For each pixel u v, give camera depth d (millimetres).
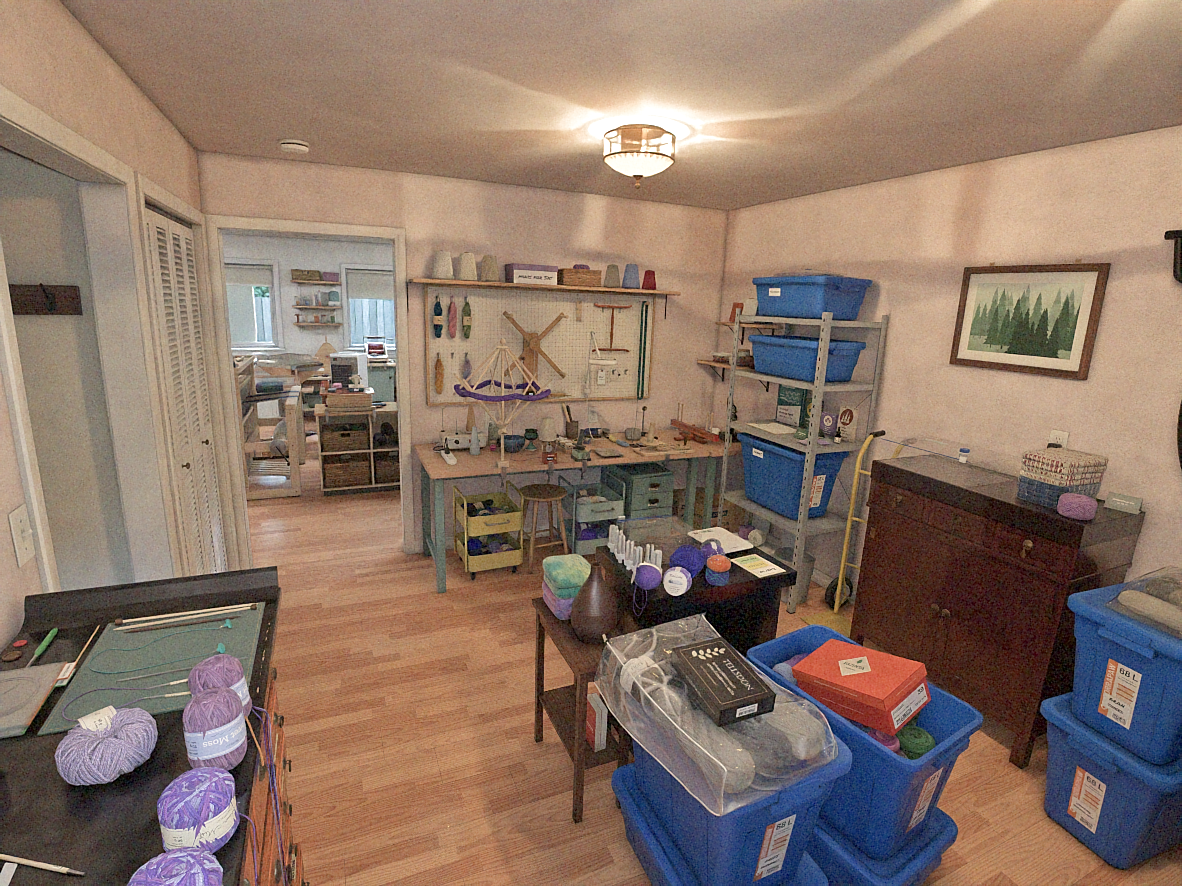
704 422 4726
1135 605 1776
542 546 4173
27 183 1854
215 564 3122
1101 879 1771
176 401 2551
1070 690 2249
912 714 1624
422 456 3530
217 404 3254
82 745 748
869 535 2846
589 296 4071
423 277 3625
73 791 745
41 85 1327
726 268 4452
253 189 3164
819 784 1381
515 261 3833
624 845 1868
